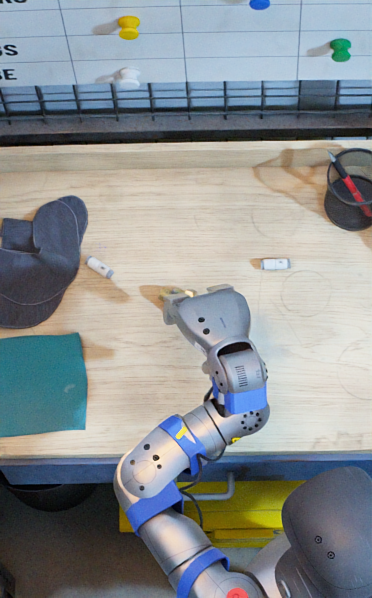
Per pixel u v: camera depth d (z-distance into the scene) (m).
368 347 2.109
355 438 2.078
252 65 1.841
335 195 2.064
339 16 1.730
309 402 2.090
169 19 1.731
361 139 2.297
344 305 2.124
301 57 1.823
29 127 2.150
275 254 2.143
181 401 2.091
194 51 1.805
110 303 2.126
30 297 2.124
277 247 2.146
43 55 1.805
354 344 2.110
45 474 2.147
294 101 2.175
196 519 2.677
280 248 2.145
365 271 2.137
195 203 2.163
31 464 2.098
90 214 2.159
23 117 2.127
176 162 2.156
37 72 1.845
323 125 2.148
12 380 2.099
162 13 1.718
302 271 2.137
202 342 1.864
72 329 2.117
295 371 2.101
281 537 1.876
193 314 1.876
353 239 2.148
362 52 1.812
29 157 2.129
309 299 2.127
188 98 2.080
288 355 2.107
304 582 1.807
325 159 2.153
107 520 2.990
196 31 1.759
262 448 2.075
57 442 2.078
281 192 2.166
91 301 2.127
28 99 2.152
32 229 2.144
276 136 2.171
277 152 2.129
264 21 1.740
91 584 2.959
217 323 1.867
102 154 2.125
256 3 1.663
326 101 2.176
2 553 2.975
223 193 2.166
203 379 2.099
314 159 2.153
